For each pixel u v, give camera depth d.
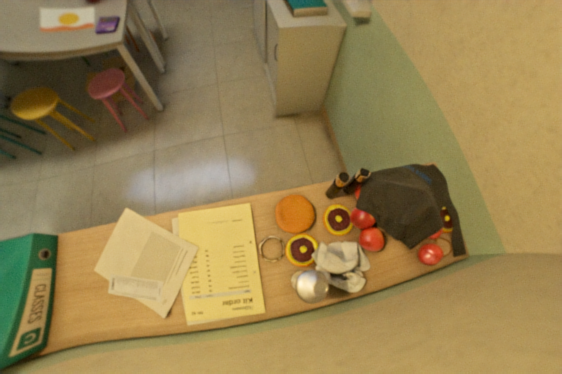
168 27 2.182
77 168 1.630
